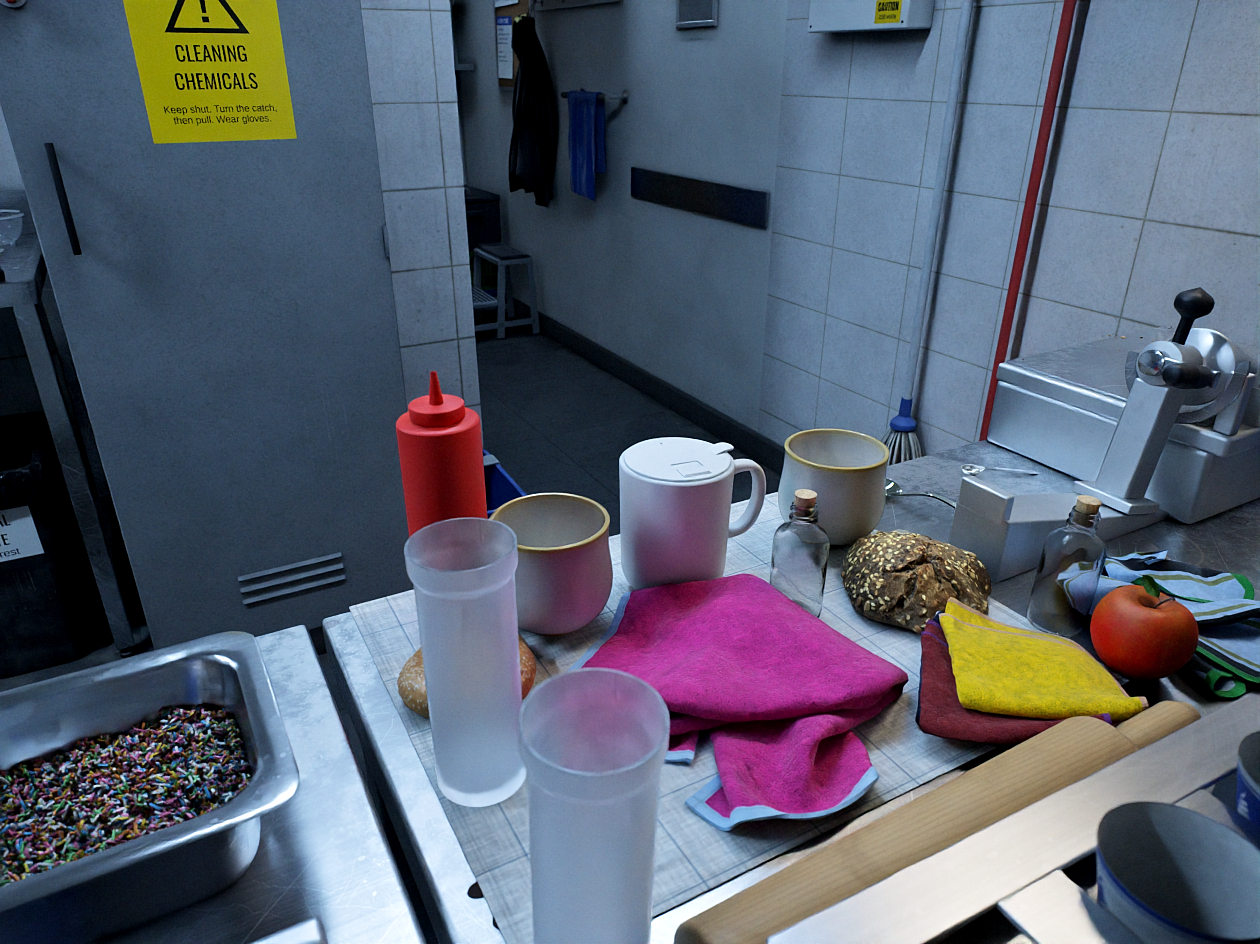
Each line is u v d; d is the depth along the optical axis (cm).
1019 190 197.7
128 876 39.3
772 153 269.4
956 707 53.1
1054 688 53.3
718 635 58.1
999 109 197.9
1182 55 162.3
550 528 65.2
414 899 70.8
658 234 337.8
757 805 45.8
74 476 186.3
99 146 148.3
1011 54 192.5
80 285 154.6
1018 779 42.7
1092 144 180.7
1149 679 56.9
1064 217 189.5
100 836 42.0
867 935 28.1
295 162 163.7
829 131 246.1
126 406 165.4
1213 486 76.6
